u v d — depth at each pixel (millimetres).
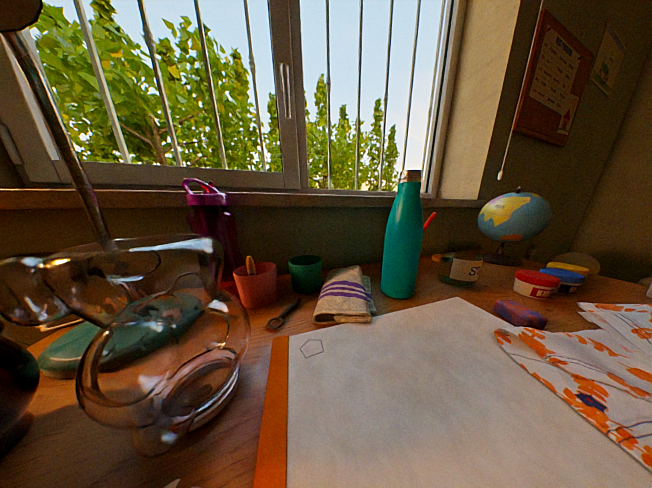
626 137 879
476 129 598
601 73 682
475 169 616
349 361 167
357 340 194
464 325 217
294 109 475
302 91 486
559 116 636
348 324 221
